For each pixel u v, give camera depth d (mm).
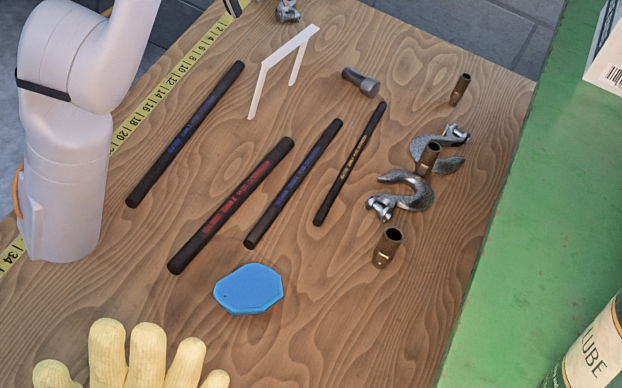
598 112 864
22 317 980
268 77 1377
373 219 1224
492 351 626
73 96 842
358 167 1289
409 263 1185
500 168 1371
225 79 1320
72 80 828
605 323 533
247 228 1154
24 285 1009
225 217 1134
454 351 617
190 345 660
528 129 816
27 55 832
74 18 834
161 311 1032
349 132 1337
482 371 611
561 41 937
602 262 718
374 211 1235
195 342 663
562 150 807
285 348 1041
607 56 871
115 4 820
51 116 898
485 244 698
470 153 1377
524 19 2202
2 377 926
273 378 1009
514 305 661
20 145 2298
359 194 1251
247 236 1127
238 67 1348
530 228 724
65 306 1004
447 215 1268
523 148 794
